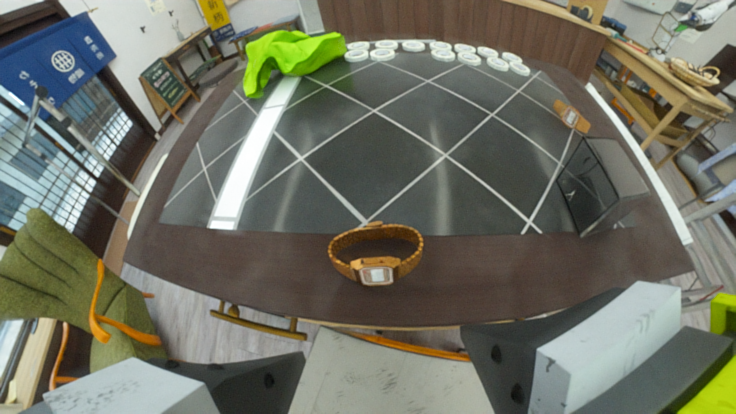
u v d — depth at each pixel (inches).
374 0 41.32
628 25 42.97
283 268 8.46
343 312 7.38
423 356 7.94
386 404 7.05
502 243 7.65
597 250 6.38
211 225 9.99
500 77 13.20
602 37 28.01
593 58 34.63
